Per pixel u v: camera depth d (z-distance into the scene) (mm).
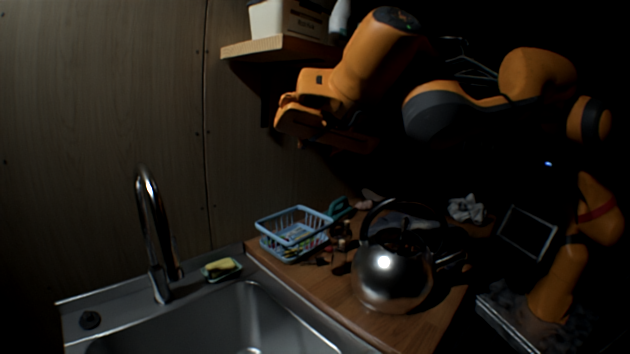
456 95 290
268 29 483
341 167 1051
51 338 383
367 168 1202
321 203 1020
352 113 386
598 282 926
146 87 476
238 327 683
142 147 506
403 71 343
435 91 298
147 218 475
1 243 291
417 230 832
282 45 416
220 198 690
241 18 579
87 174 429
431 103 294
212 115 609
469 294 1726
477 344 1263
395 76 325
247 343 713
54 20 290
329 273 669
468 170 3357
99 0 341
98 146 435
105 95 419
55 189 382
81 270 447
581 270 449
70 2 299
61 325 409
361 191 1105
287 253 706
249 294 667
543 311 522
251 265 723
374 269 523
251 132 705
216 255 710
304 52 455
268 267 706
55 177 378
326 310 559
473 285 1825
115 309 478
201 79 561
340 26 623
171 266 332
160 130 526
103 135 437
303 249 710
